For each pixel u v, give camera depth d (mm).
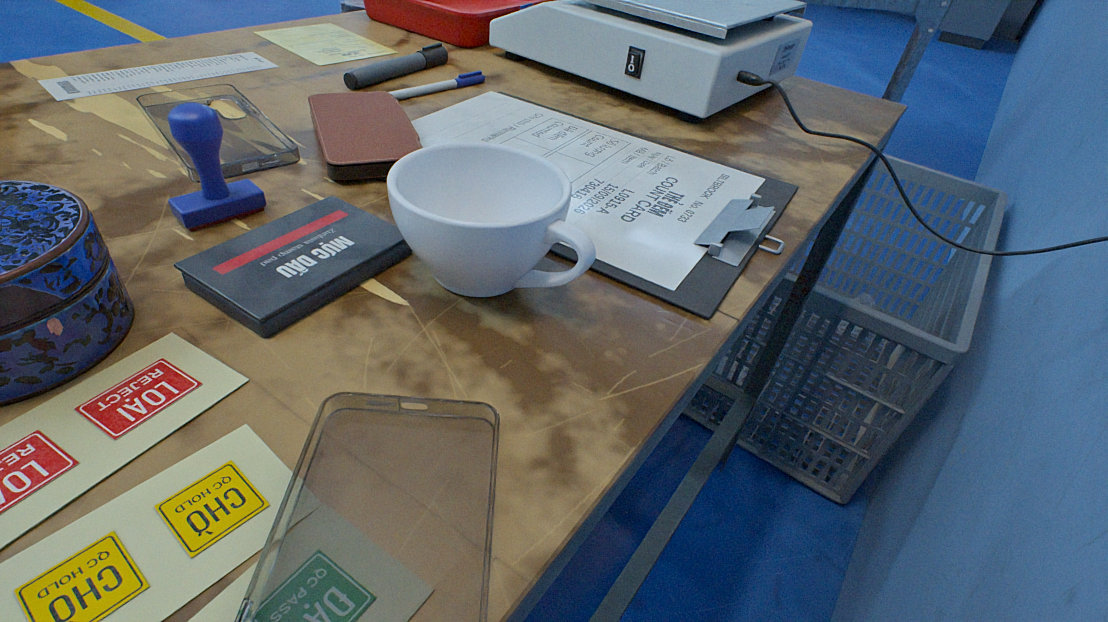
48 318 242
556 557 222
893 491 1022
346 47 681
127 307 289
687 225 419
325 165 434
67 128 454
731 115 627
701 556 1035
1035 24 4303
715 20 548
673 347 319
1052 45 2418
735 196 464
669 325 334
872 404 1009
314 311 314
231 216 374
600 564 1006
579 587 971
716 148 550
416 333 308
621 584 777
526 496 238
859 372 996
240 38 672
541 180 348
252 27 710
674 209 436
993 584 516
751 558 1042
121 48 607
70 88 513
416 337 306
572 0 652
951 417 923
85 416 245
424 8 719
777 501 1142
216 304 306
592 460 255
